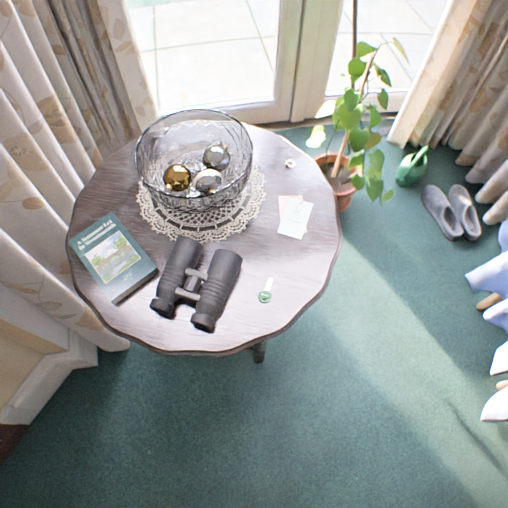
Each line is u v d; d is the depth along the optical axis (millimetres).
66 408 1206
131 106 1235
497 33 1114
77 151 1002
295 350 1320
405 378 1284
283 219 783
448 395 1258
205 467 1149
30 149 688
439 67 1268
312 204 800
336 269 1453
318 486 1130
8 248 604
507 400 979
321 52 1408
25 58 695
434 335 1351
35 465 1114
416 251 1496
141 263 711
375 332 1353
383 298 1408
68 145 965
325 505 1104
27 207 698
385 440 1194
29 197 684
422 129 1597
